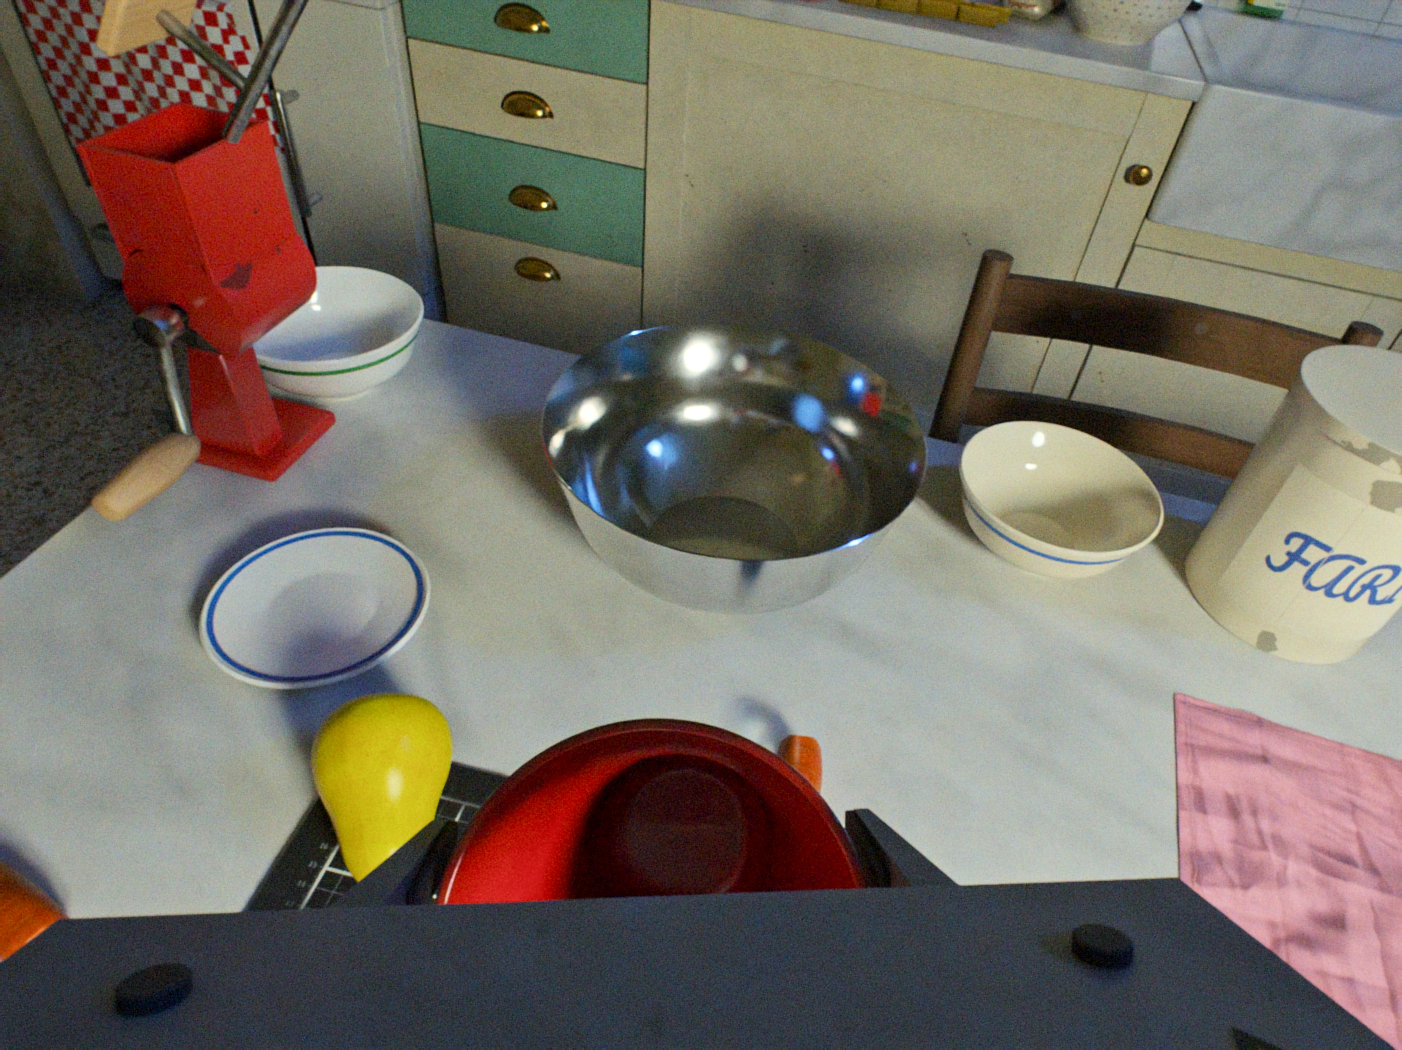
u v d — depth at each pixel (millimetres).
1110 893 106
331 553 584
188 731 492
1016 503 696
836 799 505
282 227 581
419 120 1722
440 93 1677
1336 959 467
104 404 1880
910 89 1476
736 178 1653
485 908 100
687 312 1863
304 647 532
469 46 1606
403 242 1873
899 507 557
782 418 670
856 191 1614
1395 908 491
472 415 721
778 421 671
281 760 486
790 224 1685
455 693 529
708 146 1627
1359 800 541
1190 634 629
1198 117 1380
